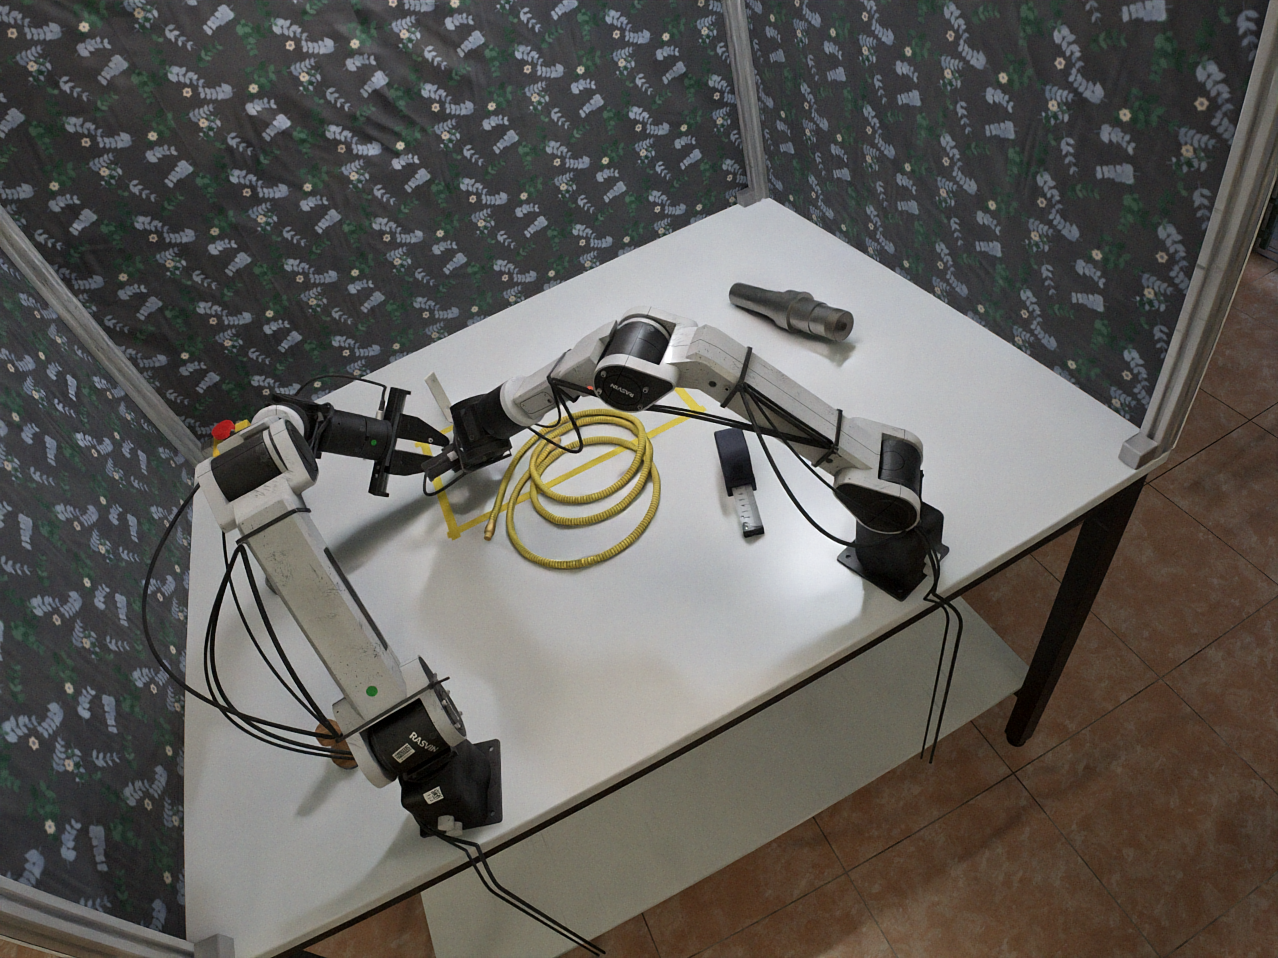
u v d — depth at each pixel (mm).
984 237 925
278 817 762
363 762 619
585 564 892
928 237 1032
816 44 1046
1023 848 1287
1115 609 1550
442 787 650
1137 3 584
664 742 718
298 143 1056
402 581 958
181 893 718
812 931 1289
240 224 1091
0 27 808
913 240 1068
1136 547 1636
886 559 756
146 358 1153
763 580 819
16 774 587
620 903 1201
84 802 652
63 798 628
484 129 1156
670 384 649
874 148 1046
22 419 836
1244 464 1700
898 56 904
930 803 1389
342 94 1039
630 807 1312
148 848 706
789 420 651
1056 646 1114
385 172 1135
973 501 818
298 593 603
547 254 1340
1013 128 792
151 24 883
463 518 1011
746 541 862
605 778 707
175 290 1109
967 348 991
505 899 693
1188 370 693
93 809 659
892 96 954
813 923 1298
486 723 782
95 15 849
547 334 1277
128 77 909
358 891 685
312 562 603
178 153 994
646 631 812
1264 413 1783
